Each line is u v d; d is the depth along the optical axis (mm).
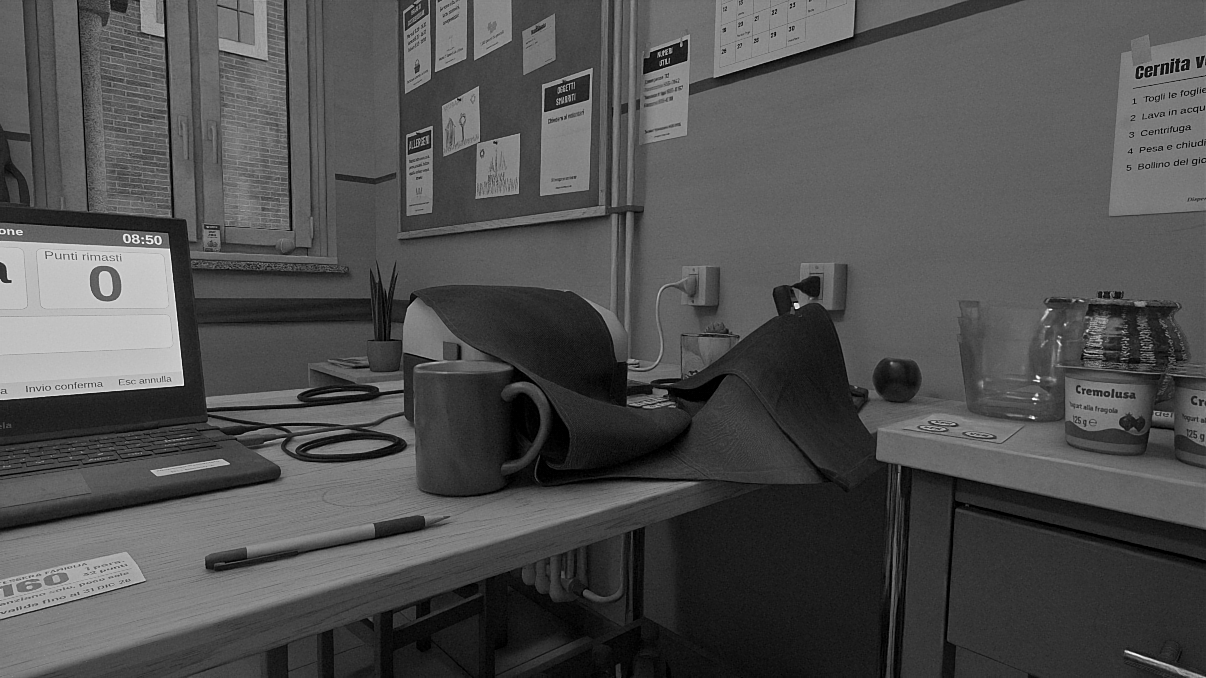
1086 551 482
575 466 504
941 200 1008
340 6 2502
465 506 465
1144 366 496
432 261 2293
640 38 1480
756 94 1253
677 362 1437
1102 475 449
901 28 1042
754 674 1316
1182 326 802
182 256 693
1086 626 484
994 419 614
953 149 991
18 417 577
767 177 1242
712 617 1393
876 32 1073
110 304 640
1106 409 480
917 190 1034
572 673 1169
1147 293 826
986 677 989
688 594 1443
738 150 1290
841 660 1170
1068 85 879
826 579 1185
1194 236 791
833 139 1138
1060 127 888
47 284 610
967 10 968
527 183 1817
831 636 1183
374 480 524
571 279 1707
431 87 2218
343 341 2602
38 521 417
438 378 474
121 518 431
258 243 2437
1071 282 886
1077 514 490
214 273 2284
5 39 1888
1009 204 938
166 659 291
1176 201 801
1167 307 640
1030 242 920
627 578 1401
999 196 947
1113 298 687
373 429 711
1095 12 854
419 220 2329
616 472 542
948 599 564
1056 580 497
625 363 672
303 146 2517
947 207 1002
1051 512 502
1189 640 441
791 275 1212
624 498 488
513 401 512
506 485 509
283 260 2413
